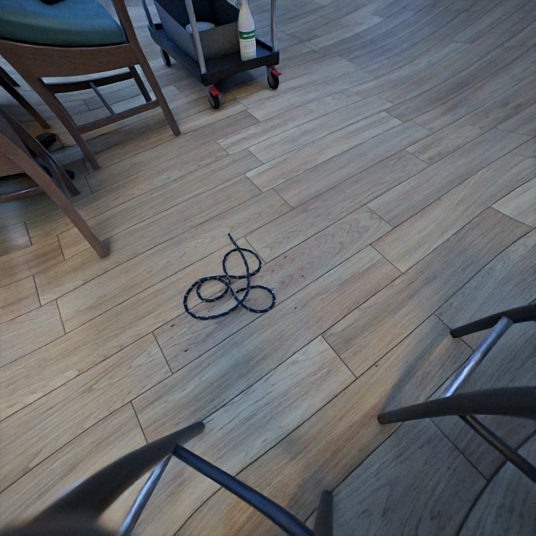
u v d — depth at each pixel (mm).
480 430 465
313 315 882
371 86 1706
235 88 1739
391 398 742
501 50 1780
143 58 1146
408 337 832
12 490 688
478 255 985
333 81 1754
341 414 726
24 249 1074
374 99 1613
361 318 872
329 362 801
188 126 1510
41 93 1071
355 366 793
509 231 1039
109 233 1104
